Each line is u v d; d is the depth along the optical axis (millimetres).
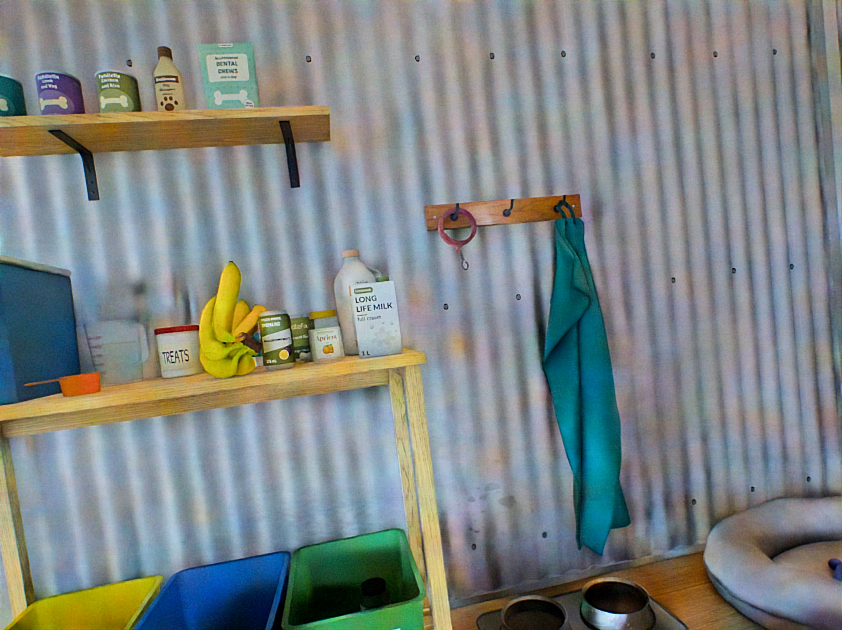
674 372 1541
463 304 1410
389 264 1379
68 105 1097
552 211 1428
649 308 1520
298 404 1343
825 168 1622
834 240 1638
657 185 1511
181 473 1284
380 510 1377
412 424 988
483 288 1416
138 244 1241
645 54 1491
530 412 1472
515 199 1406
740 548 1257
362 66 1347
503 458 1443
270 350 972
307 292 1337
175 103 1150
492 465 1451
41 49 1187
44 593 1238
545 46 1440
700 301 1566
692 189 1545
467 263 1332
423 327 1402
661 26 1500
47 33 1194
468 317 1423
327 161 1333
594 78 1473
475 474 1431
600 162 1488
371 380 1327
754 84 1571
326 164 1335
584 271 1349
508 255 1435
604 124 1474
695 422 1567
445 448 1414
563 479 1498
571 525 1503
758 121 1587
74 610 1204
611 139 1480
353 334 1166
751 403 1609
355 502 1366
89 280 1232
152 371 1258
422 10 1361
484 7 1407
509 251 1439
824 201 1648
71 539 1247
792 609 1089
